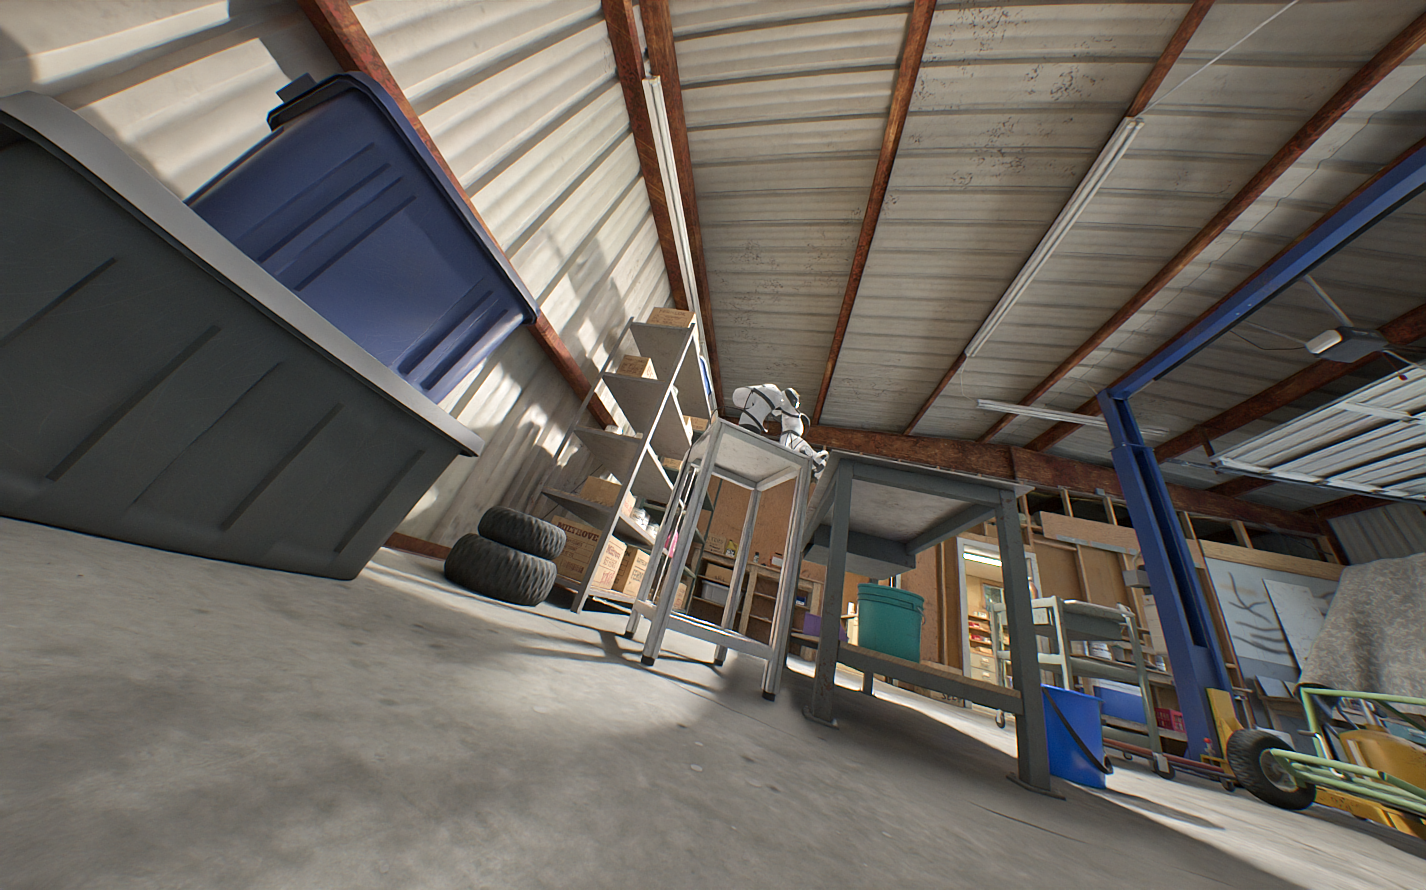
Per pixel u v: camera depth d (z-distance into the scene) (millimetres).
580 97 1937
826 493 1551
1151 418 4332
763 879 252
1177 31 1806
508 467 1905
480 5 1263
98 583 272
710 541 4923
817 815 385
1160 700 3578
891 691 2983
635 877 218
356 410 601
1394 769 1562
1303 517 4278
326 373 545
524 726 377
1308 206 2272
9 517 290
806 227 3490
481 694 415
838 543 1144
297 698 265
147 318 360
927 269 3579
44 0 482
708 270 4222
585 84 1911
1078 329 3746
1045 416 4629
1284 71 1792
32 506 298
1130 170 2466
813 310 4364
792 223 3510
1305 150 1930
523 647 688
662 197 2809
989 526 4940
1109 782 1099
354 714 278
